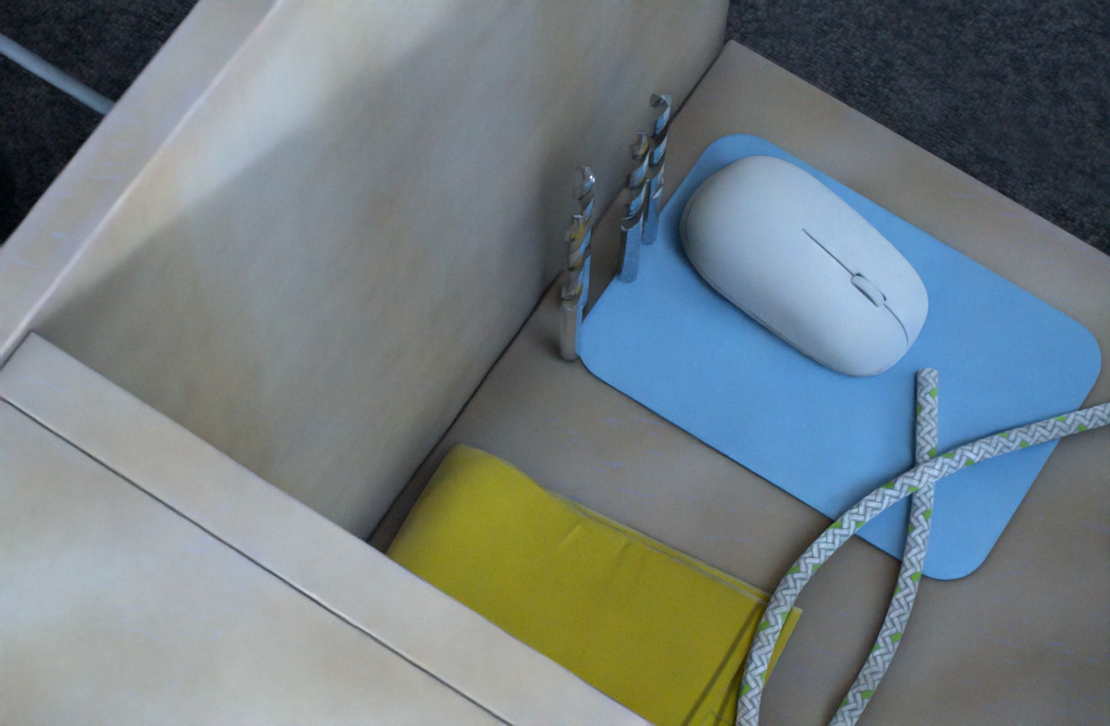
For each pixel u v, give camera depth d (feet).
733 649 3.495
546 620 3.515
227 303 2.618
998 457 3.616
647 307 3.692
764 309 3.634
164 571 2.153
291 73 2.441
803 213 3.619
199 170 2.372
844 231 3.621
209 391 2.709
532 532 3.550
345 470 3.305
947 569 3.557
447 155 2.985
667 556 3.554
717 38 3.796
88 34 7.288
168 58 2.308
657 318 3.686
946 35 7.309
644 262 3.717
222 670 2.124
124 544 2.161
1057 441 3.625
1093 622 3.539
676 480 3.608
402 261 3.050
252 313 2.698
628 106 3.565
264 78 2.390
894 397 3.647
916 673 3.512
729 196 3.640
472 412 3.642
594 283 3.712
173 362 2.573
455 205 3.114
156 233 2.362
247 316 2.689
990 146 7.187
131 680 2.120
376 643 2.133
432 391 3.466
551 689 2.120
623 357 3.665
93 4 7.322
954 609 3.545
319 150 2.615
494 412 3.642
